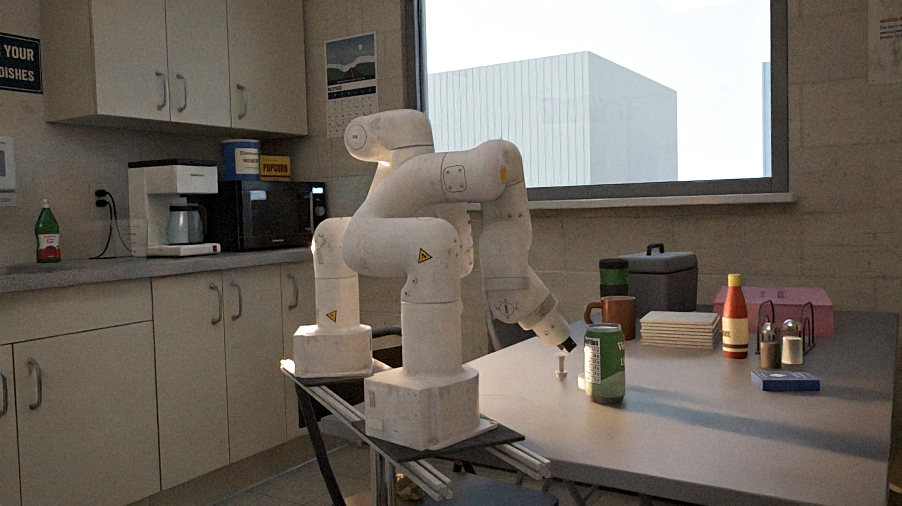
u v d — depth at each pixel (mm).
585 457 936
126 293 2333
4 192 2516
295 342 1324
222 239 2989
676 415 1109
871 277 2238
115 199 2943
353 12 3256
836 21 2252
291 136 3452
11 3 2600
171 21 2783
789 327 1412
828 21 2263
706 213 2489
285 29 3294
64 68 2618
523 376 1392
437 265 939
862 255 2248
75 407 2190
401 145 1232
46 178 2706
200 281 2578
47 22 2660
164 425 2453
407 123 1230
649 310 2030
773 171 2393
